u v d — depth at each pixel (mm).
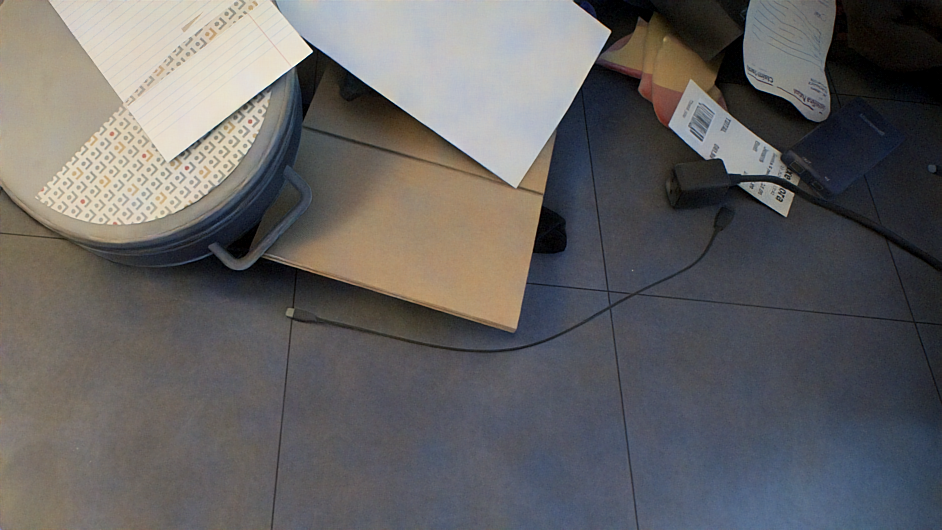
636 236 662
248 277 624
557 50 649
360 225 587
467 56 626
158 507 534
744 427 583
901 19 720
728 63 769
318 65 740
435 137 631
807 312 634
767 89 689
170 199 509
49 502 532
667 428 580
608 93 741
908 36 702
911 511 558
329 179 606
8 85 531
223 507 536
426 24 624
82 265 622
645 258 652
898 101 756
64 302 606
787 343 619
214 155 507
